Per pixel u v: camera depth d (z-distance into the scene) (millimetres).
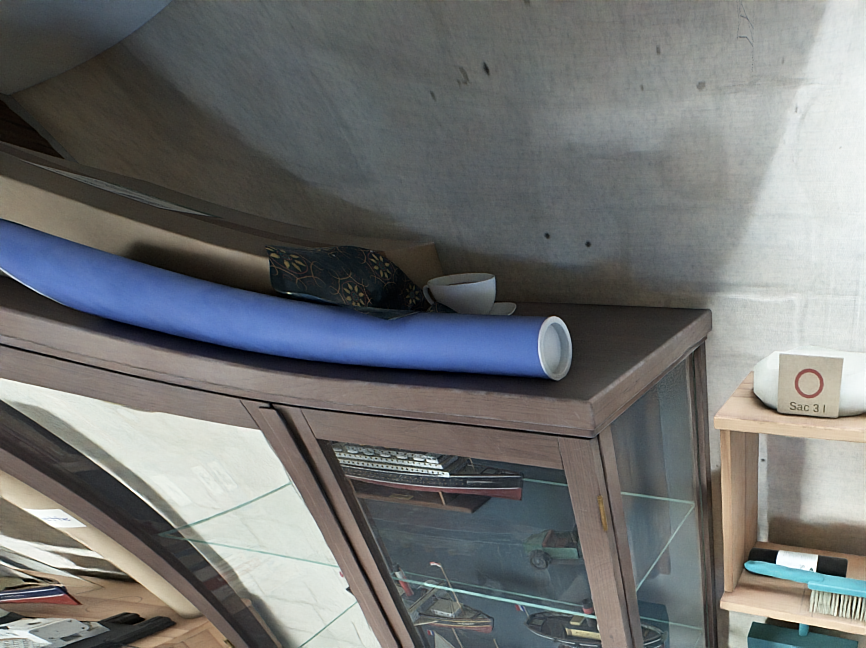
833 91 784
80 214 830
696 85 826
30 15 1064
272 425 828
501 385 691
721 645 1495
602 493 736
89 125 1186
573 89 874
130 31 1072
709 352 1045
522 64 880
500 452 739
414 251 971
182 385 849
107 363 848
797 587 1104
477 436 735
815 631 1370
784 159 836
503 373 700
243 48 1023
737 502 1015
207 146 1130
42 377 902
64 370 882
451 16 888
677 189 904
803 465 1123
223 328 768
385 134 1005
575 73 864
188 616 1956
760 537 1257
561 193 959
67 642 1833
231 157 1125
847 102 784
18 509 2026
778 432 843
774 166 845
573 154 922
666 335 848
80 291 798
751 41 788
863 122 790
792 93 797
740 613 1410
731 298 979
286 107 1043
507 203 997
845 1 751
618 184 927
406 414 745
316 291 809
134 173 1208
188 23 1038
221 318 760
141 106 1134
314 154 1067
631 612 884
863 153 807
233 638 1280
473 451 752
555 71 871
